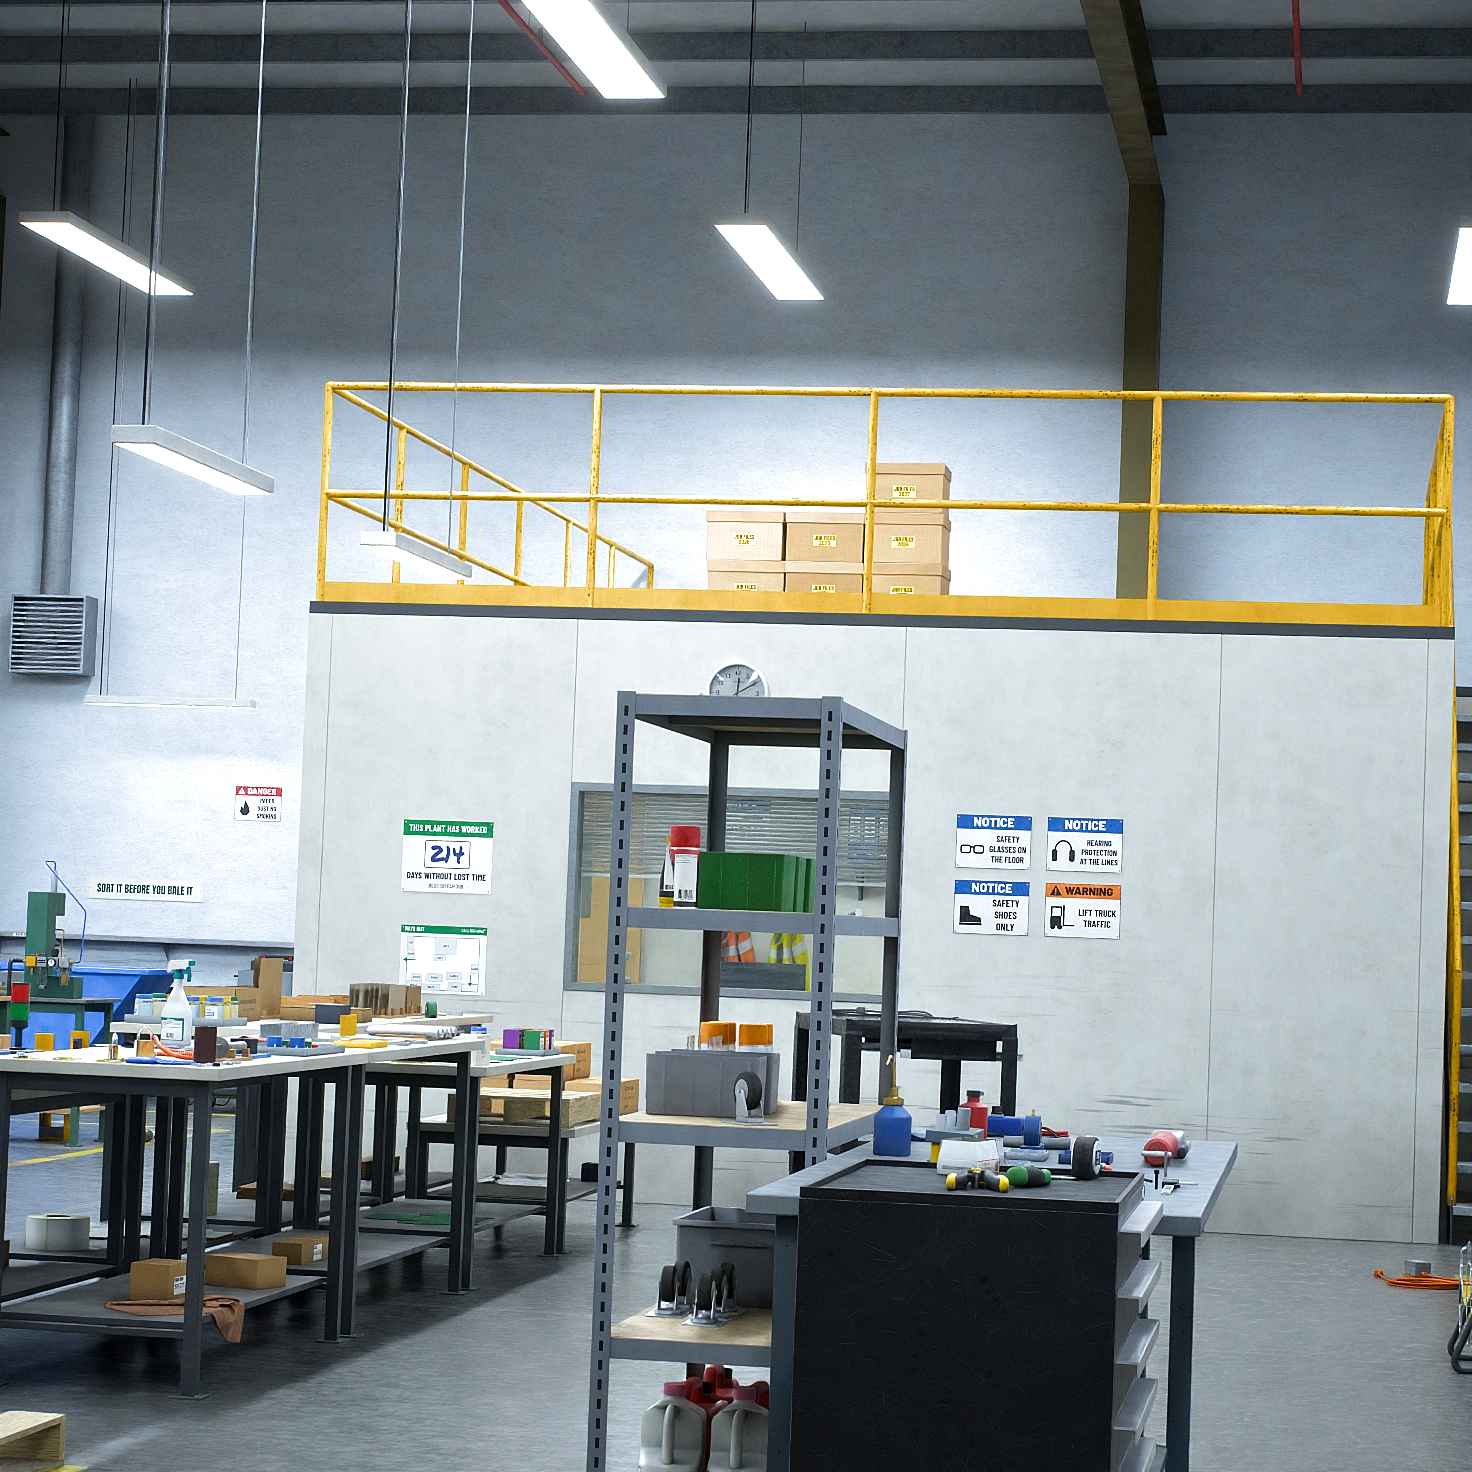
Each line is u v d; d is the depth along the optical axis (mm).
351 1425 9154
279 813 25809
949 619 16652
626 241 25638
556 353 25674
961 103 24671
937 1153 6225
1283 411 24762
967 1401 4998
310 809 17121
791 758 16739
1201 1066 16326
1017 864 16524
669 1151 16721
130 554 26128
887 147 25355
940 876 16584
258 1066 9885
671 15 23067
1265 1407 10199
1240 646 16415
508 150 25830
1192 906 16378
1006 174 25197
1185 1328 7754
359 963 17032
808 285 22740
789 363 25378
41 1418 8253
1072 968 16454
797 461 25324
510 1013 16892
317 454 25932
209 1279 10559
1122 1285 5143
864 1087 16583
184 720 25978
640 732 16869
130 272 23202
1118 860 16446
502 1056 13501
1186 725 16434
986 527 25065
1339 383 24708
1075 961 16454
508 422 25703
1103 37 20483
